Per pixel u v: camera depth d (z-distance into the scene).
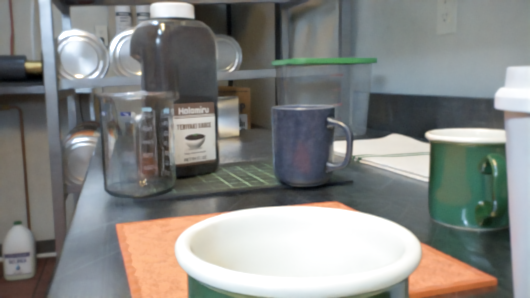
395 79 1.408
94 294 0.364
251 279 0.156
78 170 1.495
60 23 3.070
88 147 1.494
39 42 3.053
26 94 3.068
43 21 1.383
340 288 0.153
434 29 1.228
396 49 1.397
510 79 0.225
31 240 2.847
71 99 1.998
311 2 1.981
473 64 1.101
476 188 0.493
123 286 0.377
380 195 0.649
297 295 0.153
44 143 3.127
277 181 0.725
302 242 0.235
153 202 0.628
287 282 0.153
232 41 1.946
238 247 0.227
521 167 0.220
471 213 0.497
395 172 0.793
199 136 0.761
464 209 0.500
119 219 0.555
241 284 0.157
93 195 0.671
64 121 3.141
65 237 0.508
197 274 0.167
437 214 0.522
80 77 1.465
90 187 0.721
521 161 0.220
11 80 2.810
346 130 0.660
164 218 0.556
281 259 0.236
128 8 3.064
